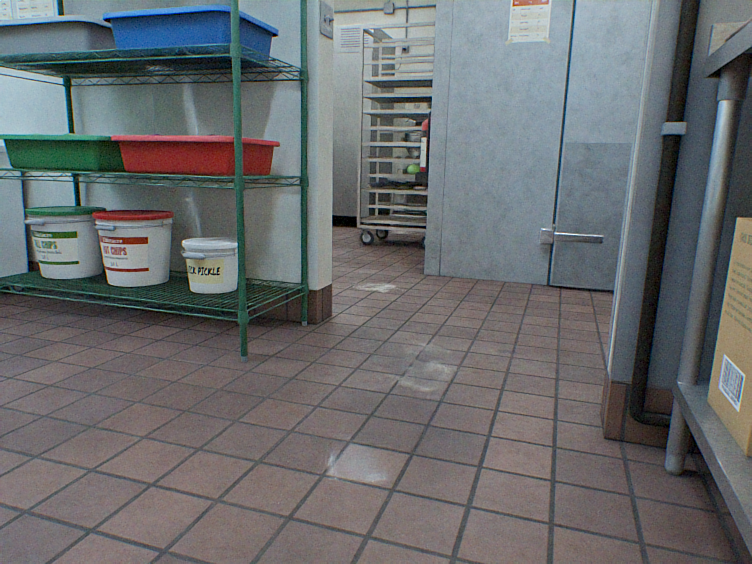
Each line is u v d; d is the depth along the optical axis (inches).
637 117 52.83
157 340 82.42
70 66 85.19
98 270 93.30
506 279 132.21
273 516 42.02
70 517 41.29
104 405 60.22
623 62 112.80
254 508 42.94
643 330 50.99
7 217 102.95
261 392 64.70
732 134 42.55
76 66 85.11
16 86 103.29
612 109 115.10
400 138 254.45
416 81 175.68
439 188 133.11
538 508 43.87
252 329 89.08
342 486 46.18
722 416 40.09
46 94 101.44
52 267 88.79
